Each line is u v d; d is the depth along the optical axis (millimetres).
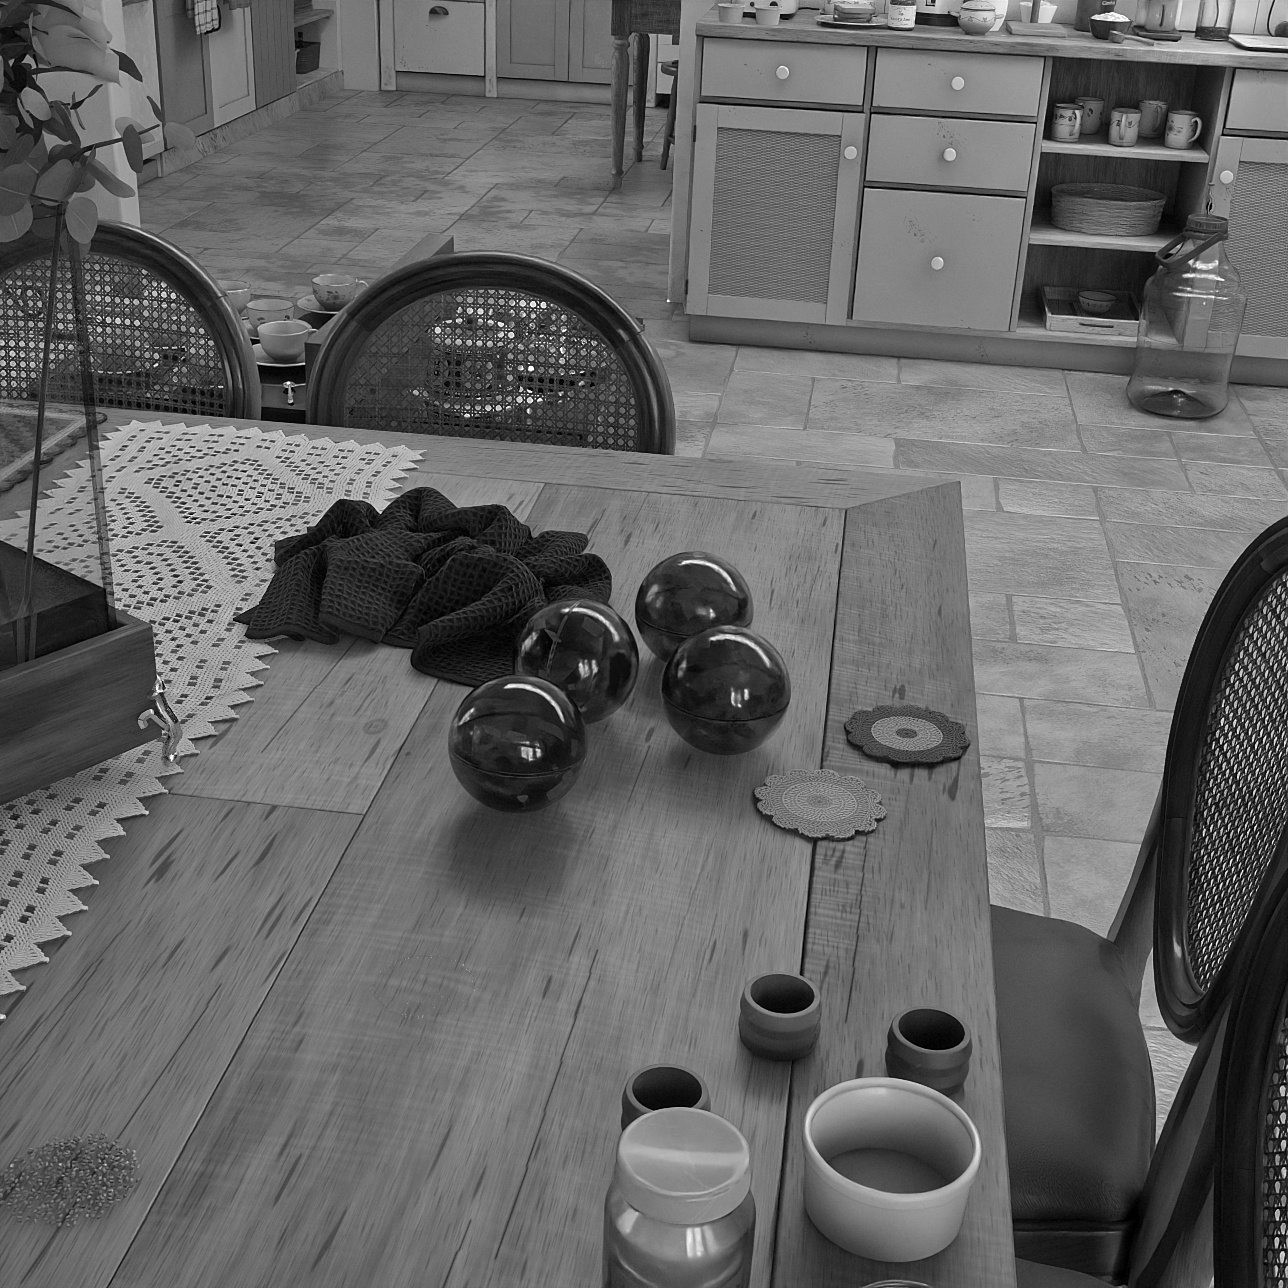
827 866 1217
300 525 1731
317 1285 860
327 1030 1036
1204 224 4536
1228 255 4828
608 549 1714
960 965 1118
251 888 1166
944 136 4793
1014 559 3772
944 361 5106
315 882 1175
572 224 6534
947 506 1855
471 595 1521
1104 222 4935
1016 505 4067
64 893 1147
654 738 1373
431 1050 1023
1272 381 5010
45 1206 900
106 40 1159
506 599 1493
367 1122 966
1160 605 3582
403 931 1129
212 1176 924
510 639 1512
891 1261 884
